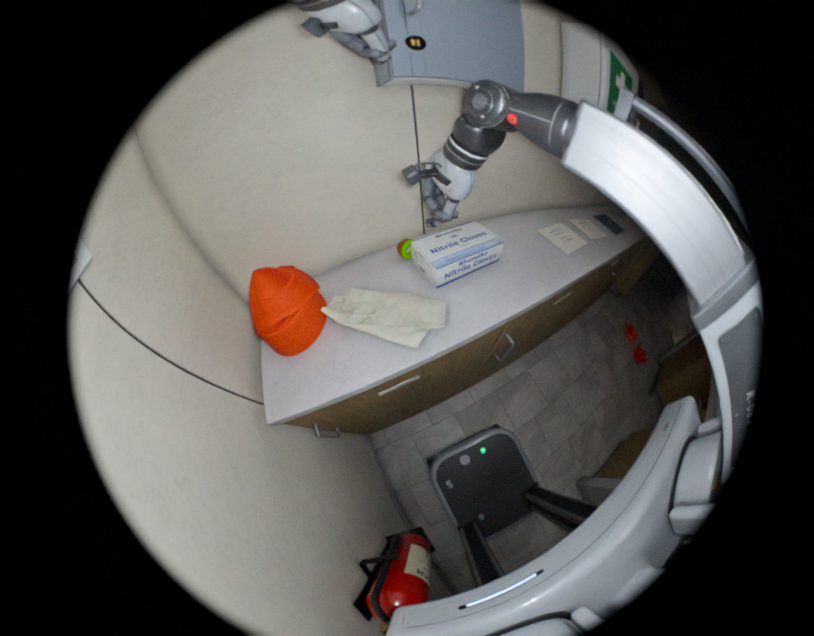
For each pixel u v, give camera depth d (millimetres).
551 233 565
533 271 471
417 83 192
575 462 838
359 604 124
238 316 402
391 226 515
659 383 773
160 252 137
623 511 70
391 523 621
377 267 517
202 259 278
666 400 674
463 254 422
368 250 547
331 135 256
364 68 144
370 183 388
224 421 233
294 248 430
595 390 1061
